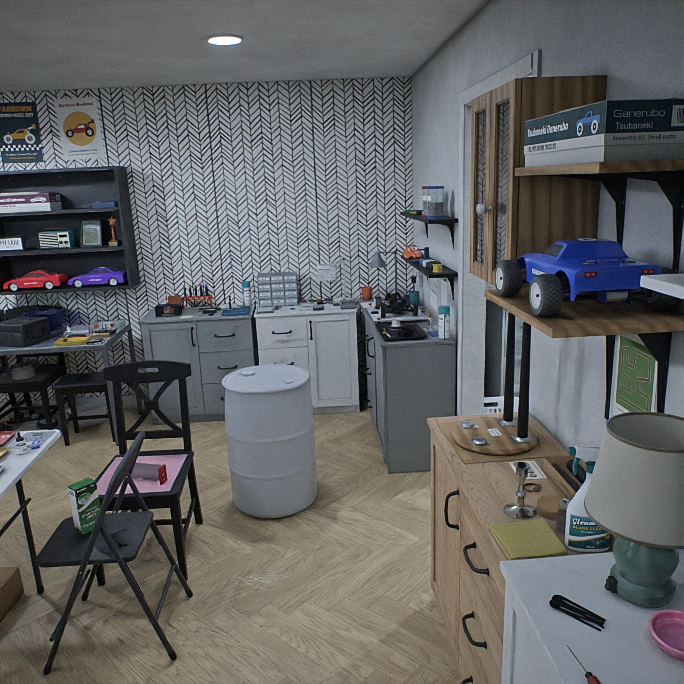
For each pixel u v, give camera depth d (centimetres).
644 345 155.6
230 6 251.5
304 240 471.8
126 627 247.7
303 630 242.2
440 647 230.2
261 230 467.8
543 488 180.0
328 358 454.0
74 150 444.2
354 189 464.2
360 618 247.6
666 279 114.1
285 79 434.5
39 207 429.4
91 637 242.8
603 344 177.7
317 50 343.5
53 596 268.6
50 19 257.1
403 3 258.1
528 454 201.4
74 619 253.5
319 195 463.8
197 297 469.3
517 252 177.4
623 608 123.2
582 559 139.6
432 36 320.9
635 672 107.2
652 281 115.7
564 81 165.9
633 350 161.1
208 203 460.1
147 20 266.4
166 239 465.1
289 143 452.6
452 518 210.4
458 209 333.6
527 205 174.1
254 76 416.9
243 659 228.5
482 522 164.6
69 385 417.5
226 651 232.8
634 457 113.4
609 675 106.8
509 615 139.0
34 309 456.4
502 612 154.6
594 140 127.0
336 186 462.8
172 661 228.8
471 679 190.2
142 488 268.5
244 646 235.0
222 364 449.5
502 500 174.4
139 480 276.0
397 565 280.8
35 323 416.7
